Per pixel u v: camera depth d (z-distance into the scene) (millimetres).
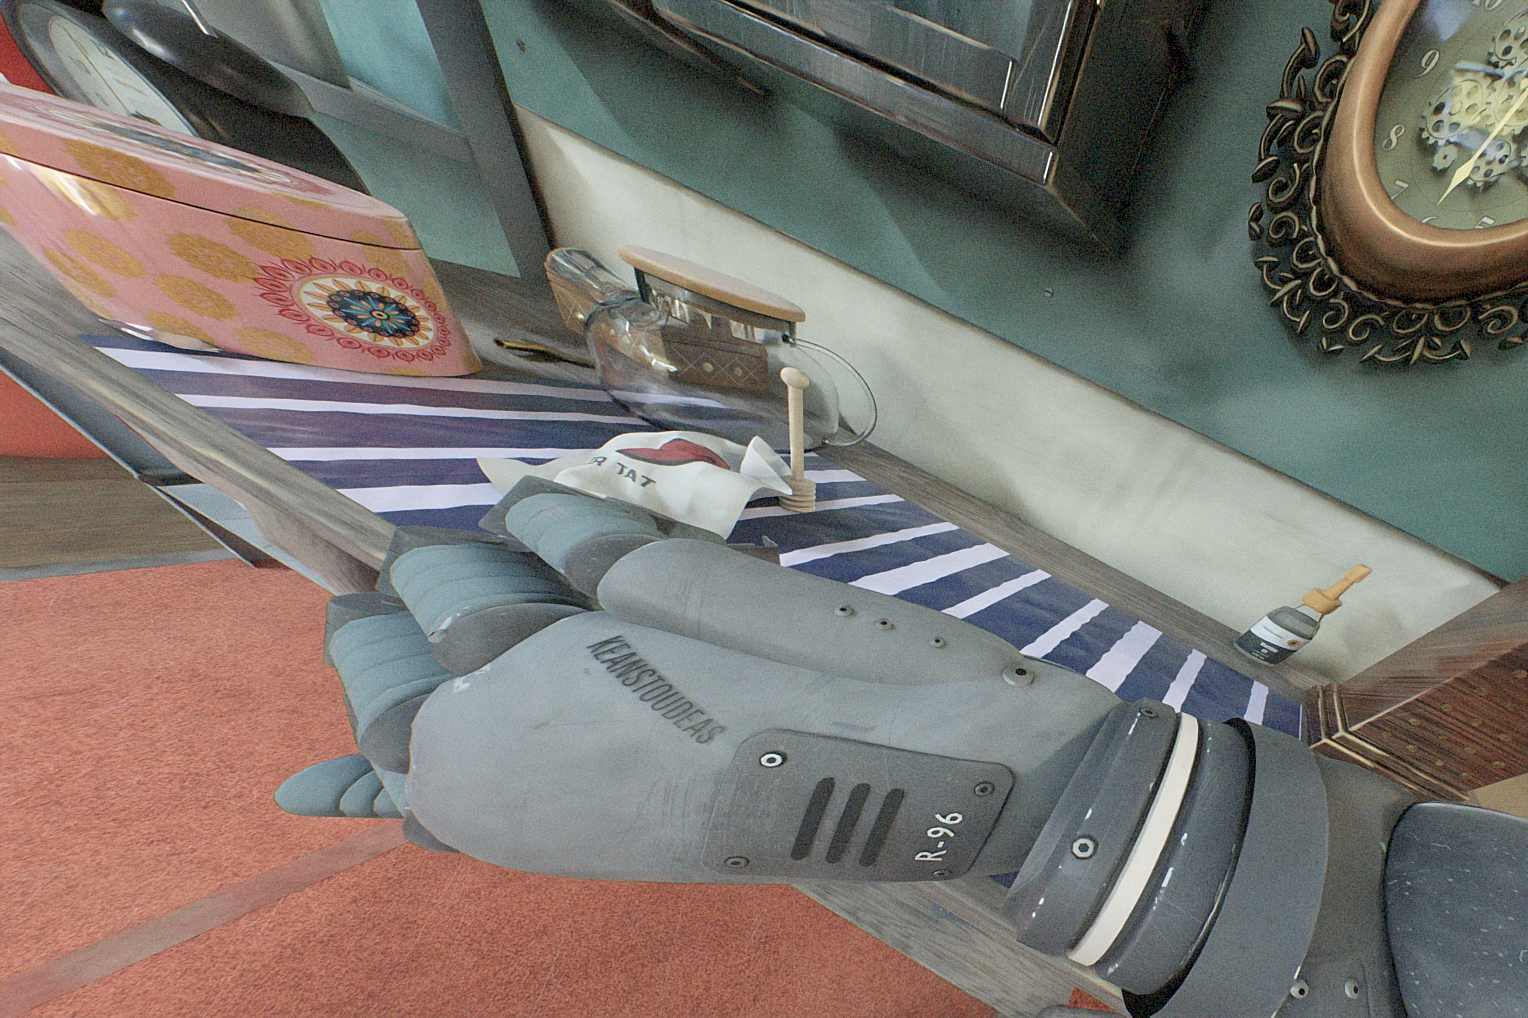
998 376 376
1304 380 290
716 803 59
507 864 61
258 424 181
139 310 191
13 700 505
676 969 534
